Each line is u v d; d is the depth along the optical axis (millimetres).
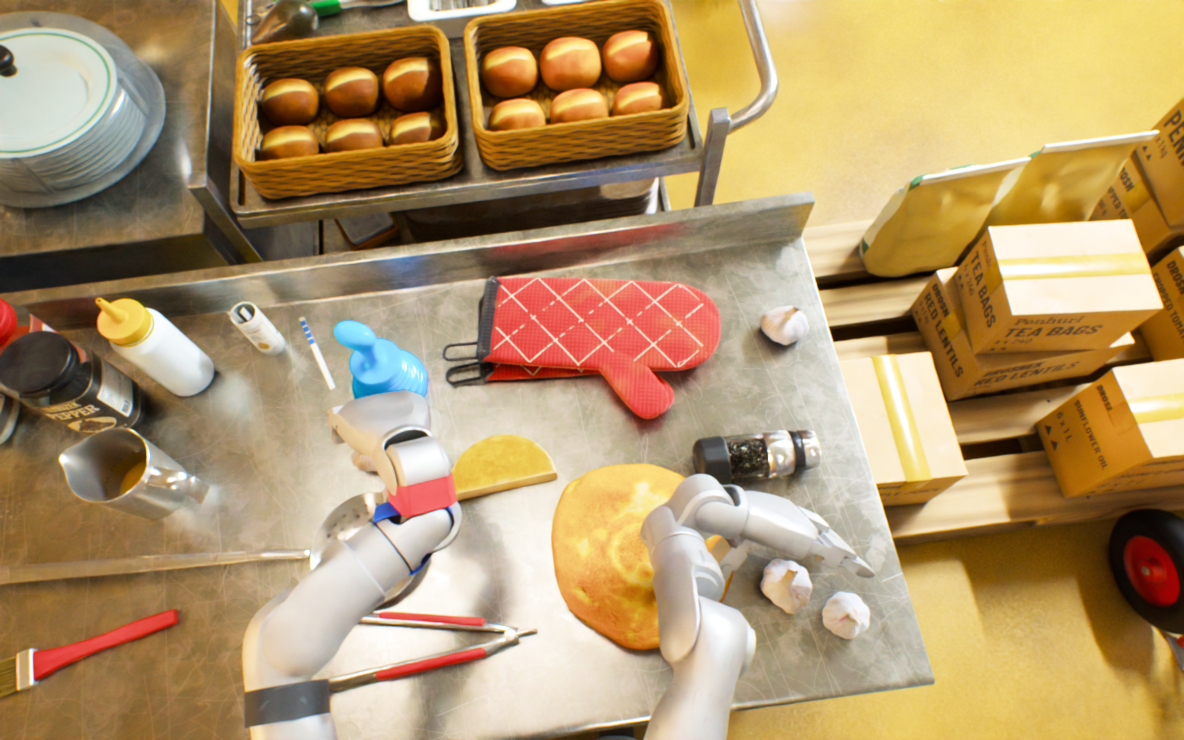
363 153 1096
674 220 1079
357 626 958
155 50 1340
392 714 918
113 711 931
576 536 948
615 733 1677
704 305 1068
